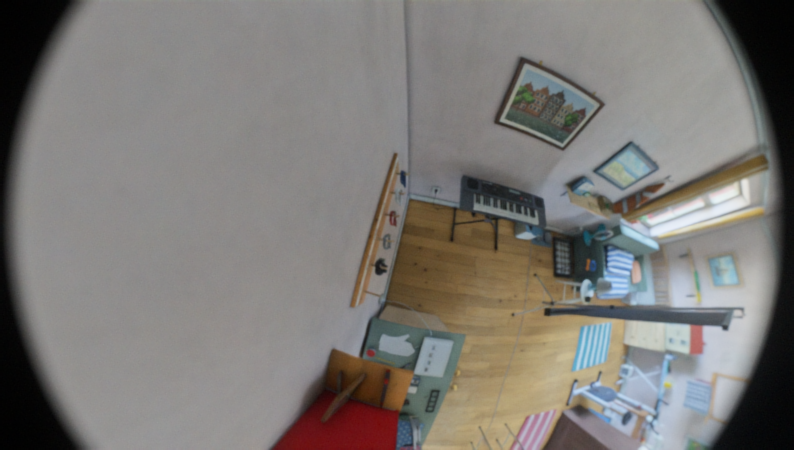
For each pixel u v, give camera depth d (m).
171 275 0.054
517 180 1.225
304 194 0.245
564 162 0.801
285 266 0.222
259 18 0.053
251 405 0.097
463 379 1.254
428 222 1.993
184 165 0.060
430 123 1.000
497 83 0.575
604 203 0.758
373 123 0.457
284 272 0.220
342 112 0.283
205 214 0.089
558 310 0.766
